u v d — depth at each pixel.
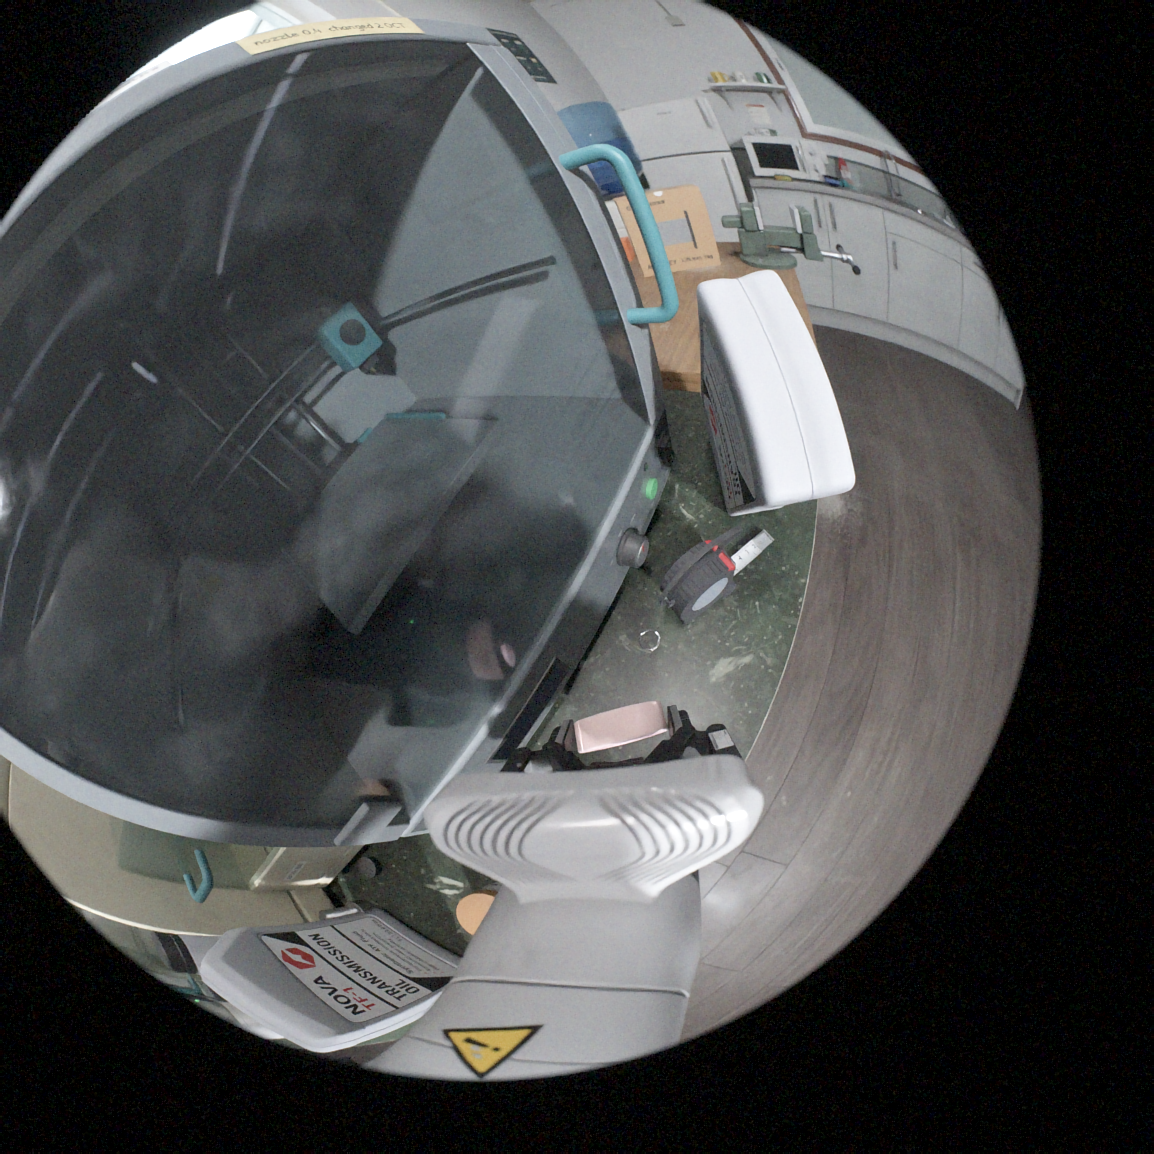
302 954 0.079
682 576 0.233
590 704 0.267
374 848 0.252
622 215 0.532
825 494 0.114
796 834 0.340
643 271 0.635
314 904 0.180
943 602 0.323
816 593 0.699
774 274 0.113
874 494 0.673
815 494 0.118
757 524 0.271
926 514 0.475
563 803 0.062
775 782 0.486
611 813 0.055
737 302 0.131
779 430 0.125
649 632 0.279
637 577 0.315
